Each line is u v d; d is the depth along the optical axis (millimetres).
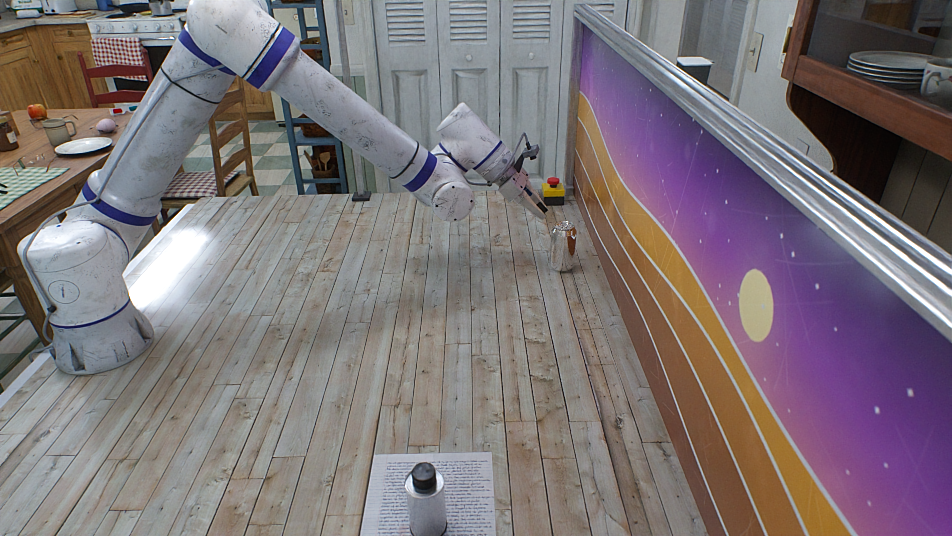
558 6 3022
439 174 1335
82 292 1214
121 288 1293
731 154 804
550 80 3207
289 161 4525
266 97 5295
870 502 536
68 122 2571
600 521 941
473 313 1447
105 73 3318
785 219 670
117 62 5012
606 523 938
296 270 1647
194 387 1237
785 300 674
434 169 1328
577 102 1920
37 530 950
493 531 930
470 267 1639
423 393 1206
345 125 1226
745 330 775
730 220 812
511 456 1059
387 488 1005
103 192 1302
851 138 1245
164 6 4953
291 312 1469
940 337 451
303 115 3541
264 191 4025
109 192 1307
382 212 1963
